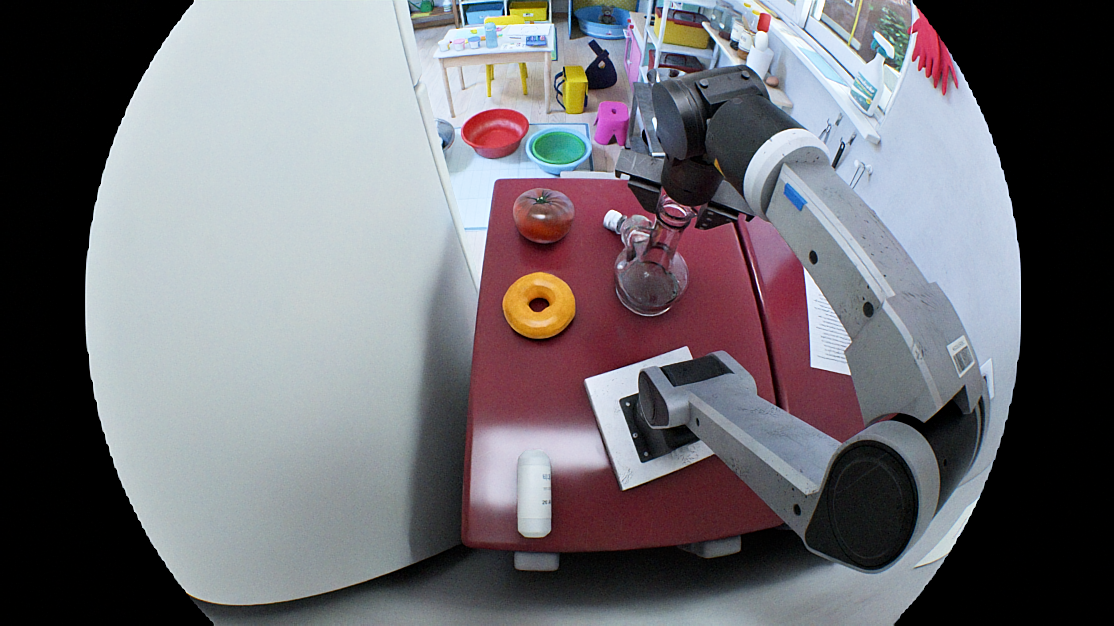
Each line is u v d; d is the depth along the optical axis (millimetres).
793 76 1034
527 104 2426
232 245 189
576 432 493
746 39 1137
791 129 158
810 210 143
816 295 589
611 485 459
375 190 410
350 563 298
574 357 544
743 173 180
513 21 2195
